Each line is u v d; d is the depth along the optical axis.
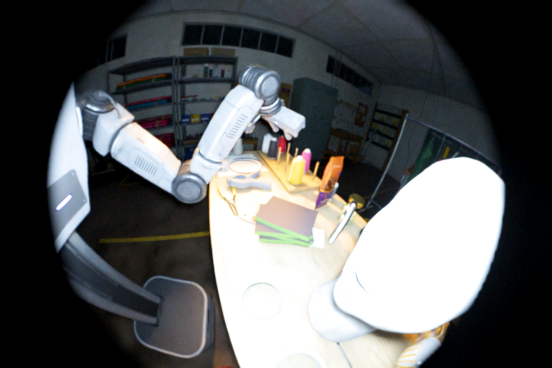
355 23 0.970
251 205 0.448
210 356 0.360
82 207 0.090
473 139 0.924
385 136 3.386
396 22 0.541
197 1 0.632
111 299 0.149
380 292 0.062
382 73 2.309
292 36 1.687
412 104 2.279
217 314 0.615
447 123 1.499
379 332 0.134
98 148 0.129
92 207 0.863
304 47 1.895
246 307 0.194
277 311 0.194
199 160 0.281
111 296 0.156
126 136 0.166
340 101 2.725
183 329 0.347
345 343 0.131
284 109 0.318
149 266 0.724
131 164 0.202
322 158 3.451
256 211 0.428
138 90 1.250
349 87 2.775
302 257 0.309
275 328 0.165
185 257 0.914
